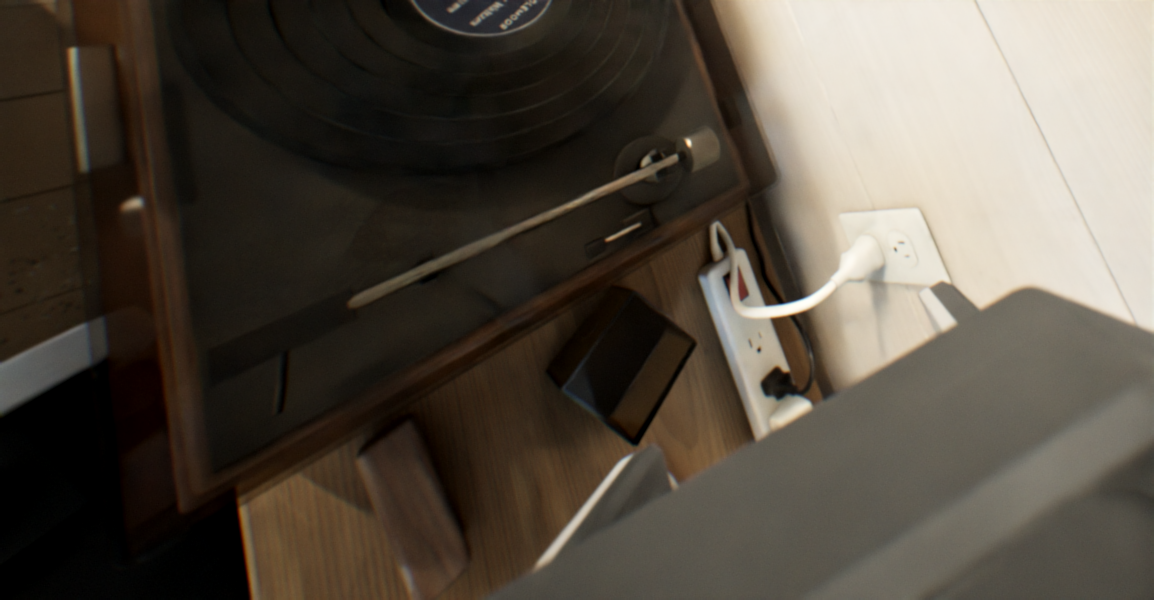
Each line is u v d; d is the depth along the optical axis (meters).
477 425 0.349
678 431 0.424
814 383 0.517
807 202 0.508
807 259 0.528
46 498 0.417
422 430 0.332
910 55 0.370
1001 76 0.317
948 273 0.381
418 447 0.309
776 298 0.486
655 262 0.468
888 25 0.381
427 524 0.299
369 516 0.304
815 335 0.546
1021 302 0.051
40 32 0.629
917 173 0.387
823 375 0.546
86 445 0.443
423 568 0.291
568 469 0.370
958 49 0.337
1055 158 0.299
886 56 0.389
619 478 0.087
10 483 0.406
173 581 0.447
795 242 0.540
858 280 0.400
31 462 0.419
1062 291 0.312
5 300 0.542
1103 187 0.281
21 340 0.539
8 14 0.620
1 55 0.604
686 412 0.433
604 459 0.385
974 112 0.337
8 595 0.401
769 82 0.521
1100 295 0.294
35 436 0.425
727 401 0.458
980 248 0.354
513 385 0.370
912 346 0.427
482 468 0.342
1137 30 0.253
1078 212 0.295
